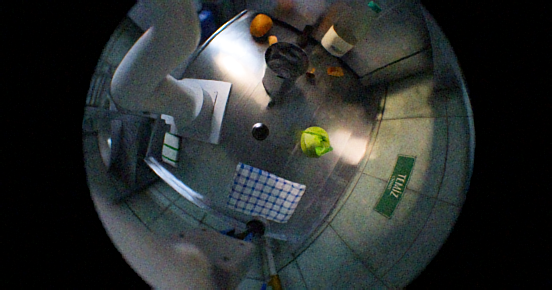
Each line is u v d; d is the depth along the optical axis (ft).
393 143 0.748
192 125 0.844
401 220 0.351
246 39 1.077
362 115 1.298
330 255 0.637
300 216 1.298
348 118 1.356
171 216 1.074
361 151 1.066
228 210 1.133
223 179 1.115
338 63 1.308
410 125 0.604
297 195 1.193
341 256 0.549
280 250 1.187
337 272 0.435
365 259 0.365
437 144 0.287
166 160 0.926
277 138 1.200
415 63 0.463
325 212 1.039
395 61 0.697
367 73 1.172
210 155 1.082
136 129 0.735
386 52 0.688
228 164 1.117
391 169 0.666
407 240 0.202
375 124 1.068
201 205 1.015
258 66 1.127
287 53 0.855
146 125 1.581
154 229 0.614
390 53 0.656
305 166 1.270
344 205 0.930
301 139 1.135
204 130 0.997
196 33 0.254
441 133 0.257
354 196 0.891
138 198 0.739
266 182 1.172
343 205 0.941
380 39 0.608
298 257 0.880
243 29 1.056
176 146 0.954
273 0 0.758
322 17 0.790
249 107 1.135
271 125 1.183
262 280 0.842
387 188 0.614
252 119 1.143
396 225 0.363
